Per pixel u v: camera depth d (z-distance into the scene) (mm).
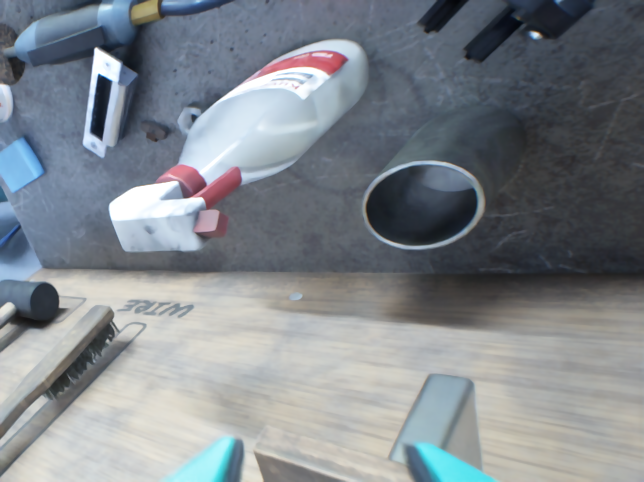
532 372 349
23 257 1113
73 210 754
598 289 390
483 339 385
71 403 515
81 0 539
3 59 607
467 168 334
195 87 509
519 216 410
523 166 391
